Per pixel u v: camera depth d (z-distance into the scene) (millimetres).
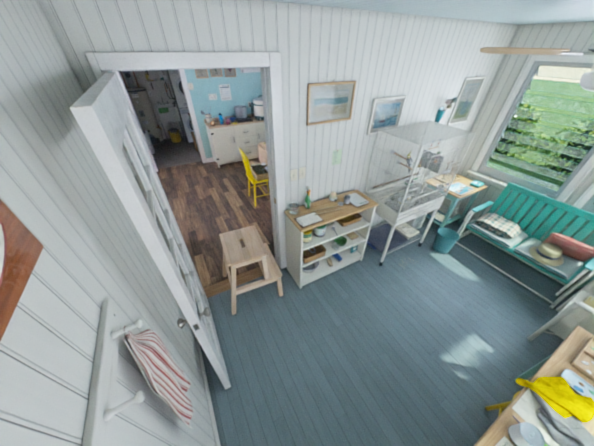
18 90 616
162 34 1201
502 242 2618
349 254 2834
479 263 2875
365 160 2469
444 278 2683
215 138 4580
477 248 3088
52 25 1018
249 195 4057
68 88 982
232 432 1600
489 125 2969
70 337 504
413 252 3014
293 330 2174
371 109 2129
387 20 1747
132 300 915
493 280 2668
